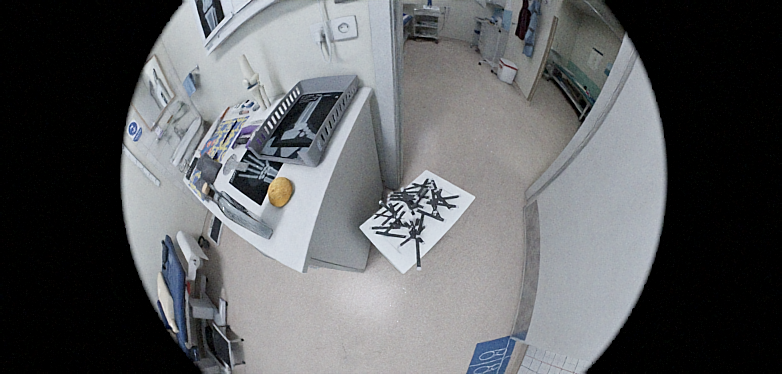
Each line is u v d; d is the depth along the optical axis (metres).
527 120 1.613
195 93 0.526
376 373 0.531
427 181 0.626
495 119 1.583
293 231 0.331
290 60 0.485
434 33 2.930
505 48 2.069
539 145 1.412
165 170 0.396
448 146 1.395
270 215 0.349
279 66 0.505
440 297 0.840
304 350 0.586
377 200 1.044
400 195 0.601
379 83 0.557
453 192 0.571
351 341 0.682
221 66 0.418
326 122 0.412
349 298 0.851
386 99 0.614
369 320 0.775
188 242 0.499
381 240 0.519
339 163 0.437
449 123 1.534
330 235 0.448
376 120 0.731
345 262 0.586
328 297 0.845
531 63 1.404
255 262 0.913
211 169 0.391
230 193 0.380
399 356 0.621
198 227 0.839
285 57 0.470
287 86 0.603
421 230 0.500
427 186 0.610
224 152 0.480
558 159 0.735
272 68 0.509
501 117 1.606
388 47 0.431
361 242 0.791
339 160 0.434
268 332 0.606
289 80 0.574
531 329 0.435
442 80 1.957
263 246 0.307
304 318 0.742
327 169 0.409
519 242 0.959
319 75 0.556
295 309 0.770
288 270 0.918
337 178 0.461
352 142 0.529
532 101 1.870
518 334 0.511
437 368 0.536
